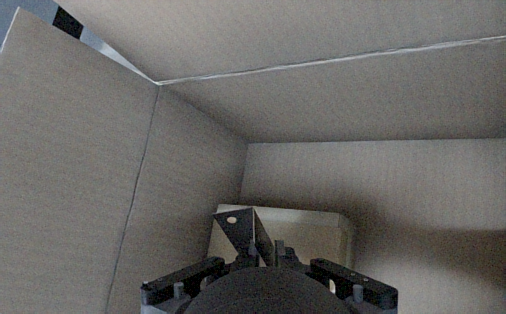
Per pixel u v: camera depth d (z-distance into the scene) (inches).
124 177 11.59
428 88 10.25
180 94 13.28
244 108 13.57
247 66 10.69
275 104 12.83
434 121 12.12
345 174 14.72
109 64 11.38
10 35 9.30
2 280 8.93
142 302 7.72
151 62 11.56
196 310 5.38
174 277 8.32
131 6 9.36
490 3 6.99
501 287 11.19
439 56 8.79
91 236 10.72
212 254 14.28
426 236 12.70
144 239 12.17
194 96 13.24
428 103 11.05
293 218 13.17
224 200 15.79
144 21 9.80
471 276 11.70
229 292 5.33
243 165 17.04
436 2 7.30
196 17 9.22
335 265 8.95
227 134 16.01
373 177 14.16
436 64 9.12
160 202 12.76
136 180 11.92
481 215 12.08
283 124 14.46
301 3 8.10
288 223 13.15
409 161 13.71
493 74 9.06
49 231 9.86
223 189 15.73
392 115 12.22
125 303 11.53
